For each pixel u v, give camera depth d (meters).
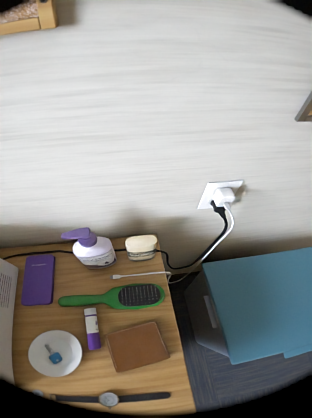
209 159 0.377
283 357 0.979
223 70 0.239
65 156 0.326
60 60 0.207
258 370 0.943
